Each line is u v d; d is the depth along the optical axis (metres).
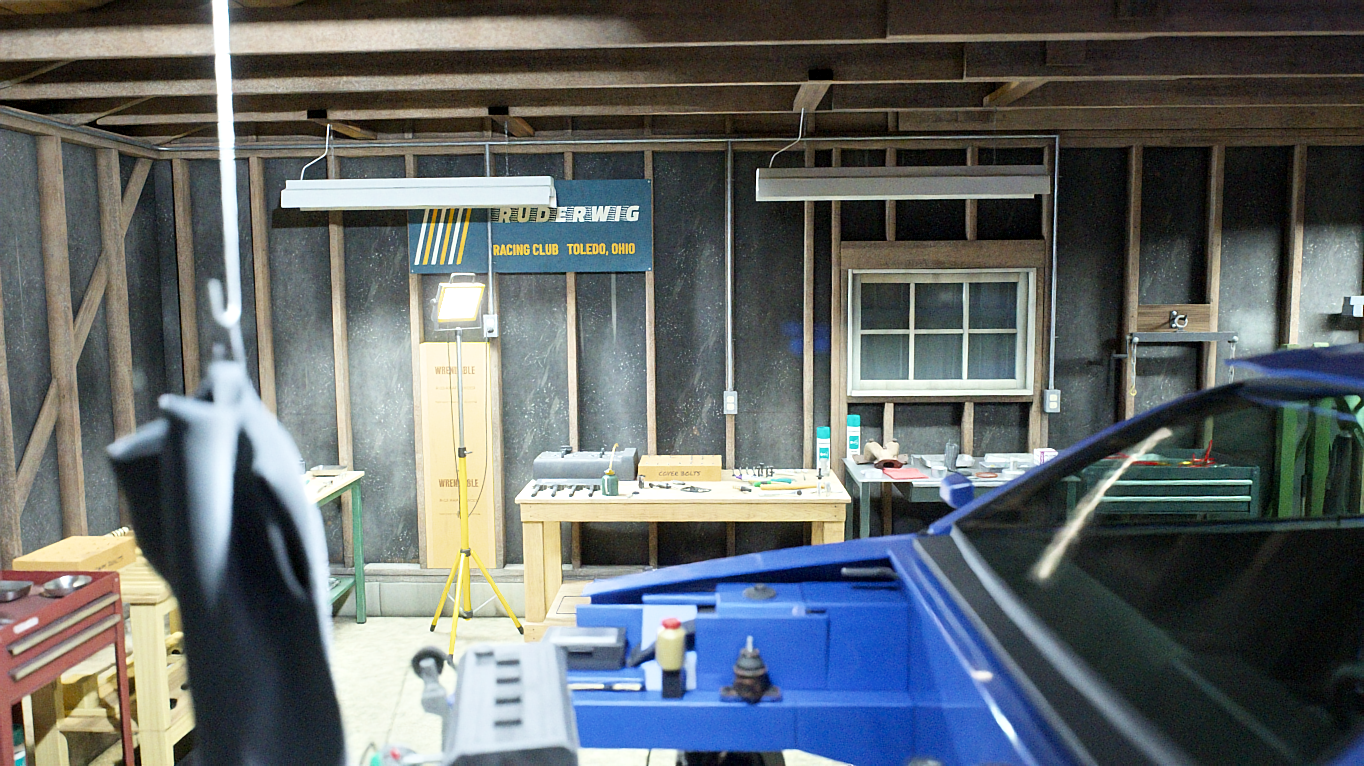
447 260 4.788
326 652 1.358
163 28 2.943
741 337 4.866
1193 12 2.793
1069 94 4.003
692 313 4.862
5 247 3.834
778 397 4.890
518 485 4.980
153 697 3.078
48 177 4.024
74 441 4.134
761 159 4.775
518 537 5.010
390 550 5.039
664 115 4.708
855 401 4.789
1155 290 4.770
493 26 2.908
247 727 1.278
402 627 4.832
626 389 4.912
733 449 4.832
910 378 4.817
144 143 4.625
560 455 4.700
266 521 1.241
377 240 4.884
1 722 2.469
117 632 2.968
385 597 4.974
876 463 4.427
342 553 5.052
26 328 3.955
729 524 4.872
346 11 2.919
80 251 4.303
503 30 2.908
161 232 4.918
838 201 4.695
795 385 4.881
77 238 4.285
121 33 2.949
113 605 2.959
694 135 4.688
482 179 4.254
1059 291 4.788
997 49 3.410
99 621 2.891
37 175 4.023
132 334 4.699
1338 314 4.749
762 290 4.838
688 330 4.871
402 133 4.760
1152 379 4.816
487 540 4.926
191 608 1.222
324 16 2.923
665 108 4.106
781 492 4.211
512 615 4.688
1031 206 4.754
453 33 2.914
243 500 1.300
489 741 1.686
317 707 1.385
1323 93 3.965
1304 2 2.778
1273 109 4.567
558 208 4.743
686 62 3.491
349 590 4.977
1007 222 4.765
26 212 3.959
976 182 3.937
